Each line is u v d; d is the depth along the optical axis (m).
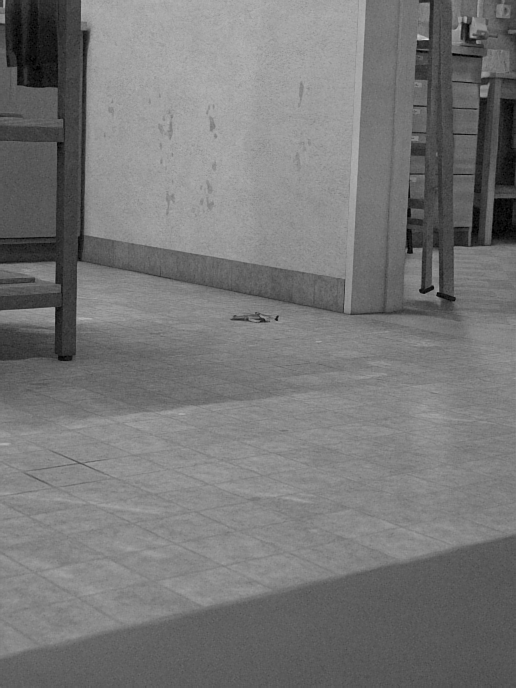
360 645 0.496
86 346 3.070
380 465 2.085
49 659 0.473
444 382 2.795
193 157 4.296
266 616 0.522
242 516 1.787
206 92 4.215
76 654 0.478
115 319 3.501
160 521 1.751
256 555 1.627
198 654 0.482
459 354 3.154
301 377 2.791
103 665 0.469
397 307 3.866
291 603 0.537
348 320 3.642
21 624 1.378
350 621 0.520
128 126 4.584
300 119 3.864
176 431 2.262
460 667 0.480
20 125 2.724
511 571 0.587
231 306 3.833
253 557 1.619
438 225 4.070
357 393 2.645
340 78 3.716
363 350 3.159
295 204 3.910
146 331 3.321
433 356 3.112
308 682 0.462
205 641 0.495
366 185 3.717
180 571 1.559
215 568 1.574
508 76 6.125
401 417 2.439
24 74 3.120
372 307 3.804
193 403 2.493
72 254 2.841
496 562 0.598
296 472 2.024
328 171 3.784
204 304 3.854
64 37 2.760
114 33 4.611
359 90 3.659
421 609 0.536
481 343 3.331
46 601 1.447
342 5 3.688
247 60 4.039
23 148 4.654
